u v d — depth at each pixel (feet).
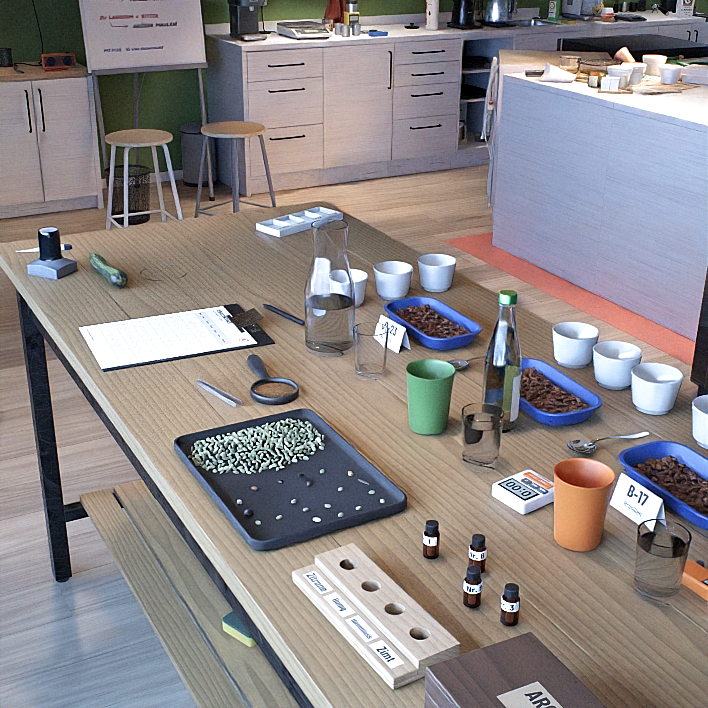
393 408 5.845
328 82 21.301
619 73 16.127
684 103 15.200
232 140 16.967
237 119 21.017
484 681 3.515
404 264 7.470
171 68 19.825
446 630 4.102
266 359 6.434
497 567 4.486
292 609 4.212
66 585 9.480
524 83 16.991
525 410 5.781
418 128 22.582
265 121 20.954
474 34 22.527
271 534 4.674
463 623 4.142
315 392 6.021
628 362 5.975
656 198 14.875
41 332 8.086
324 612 4.167
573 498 4.475
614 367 5.997
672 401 5.770
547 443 5.494
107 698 8.169
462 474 5.195
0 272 17.086
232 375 6.219
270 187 17.770
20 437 12.004
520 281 16.939
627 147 15.196
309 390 6.044
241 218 9.156
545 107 16.645
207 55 21.795
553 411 5.693
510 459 5.336
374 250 8.386
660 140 14.600
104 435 12.067
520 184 17.587
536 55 20.015
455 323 6.888
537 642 3.699
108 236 8.650
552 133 16.613
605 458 5.355
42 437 8.885
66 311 7.124
